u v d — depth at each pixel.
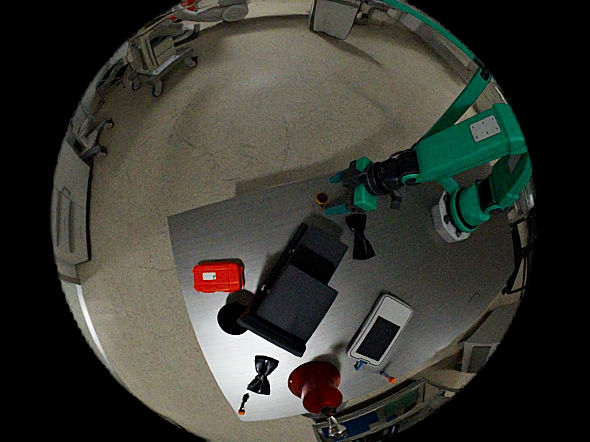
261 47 2.001
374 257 0.560
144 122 1.641
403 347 0.496
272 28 2.169
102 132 1.598
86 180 1.305
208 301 0.501
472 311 0.530
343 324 0.510
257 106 1.734
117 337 1.121
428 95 2.021
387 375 0.433
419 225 0.594
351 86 1.893
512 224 1.550
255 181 1.553
